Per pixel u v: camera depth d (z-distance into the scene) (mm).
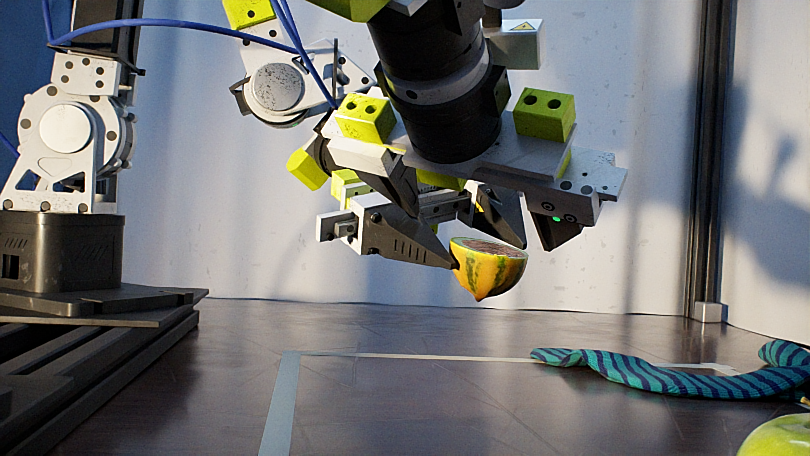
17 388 358
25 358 451
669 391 615
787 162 972
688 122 1156
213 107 1098
